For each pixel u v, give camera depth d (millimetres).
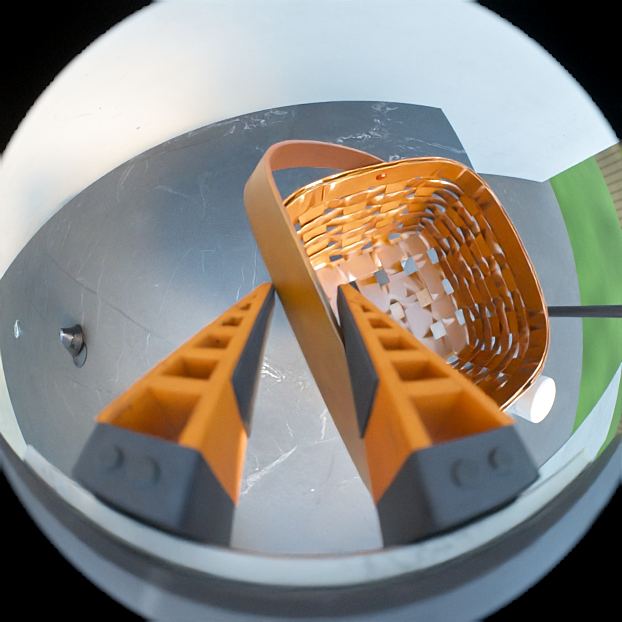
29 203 344
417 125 408
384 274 404
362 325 64
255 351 62
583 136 395
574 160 715
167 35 167
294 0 168
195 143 390
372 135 404
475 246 242
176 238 390
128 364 387
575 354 1285
